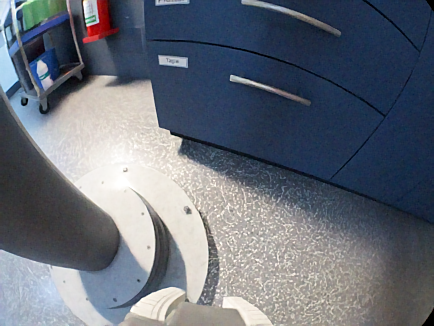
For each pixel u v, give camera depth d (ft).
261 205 1.653
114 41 2.481
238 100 1.223
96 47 2.641
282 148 1.439
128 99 2.617
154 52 1.076
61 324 0.534
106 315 0.736
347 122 0.970
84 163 1.764
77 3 1.615
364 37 0.474
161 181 1.565
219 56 0.988
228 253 1.346
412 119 0.571
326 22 0.548
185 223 1.345
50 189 0.395
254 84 0.937
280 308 1.005
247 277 1.212
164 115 1.606
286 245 1.397
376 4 0.250
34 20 0.854
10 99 3.267
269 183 1.819
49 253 0.350
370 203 1.684
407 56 0.325
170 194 1.494
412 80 0.399
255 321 0.255
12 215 0.198
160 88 1.351
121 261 0.838
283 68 0.903
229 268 1.262
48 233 0.347
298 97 0.895
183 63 1.098
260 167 1.944
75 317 0.676
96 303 0.611
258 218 1.566
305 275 1.193
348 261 1.218
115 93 2.747
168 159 1.912
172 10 0.777
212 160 1.952
